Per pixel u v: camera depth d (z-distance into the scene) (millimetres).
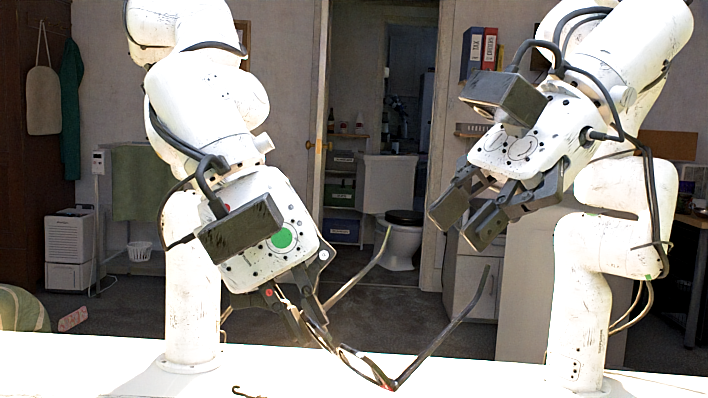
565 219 1003
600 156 969
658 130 3657
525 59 3765
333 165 4966
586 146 527
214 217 550
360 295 3819
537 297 2420
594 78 506
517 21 3730
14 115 3275
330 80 5129
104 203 3949
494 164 542
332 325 3259
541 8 3716
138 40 818
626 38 538
